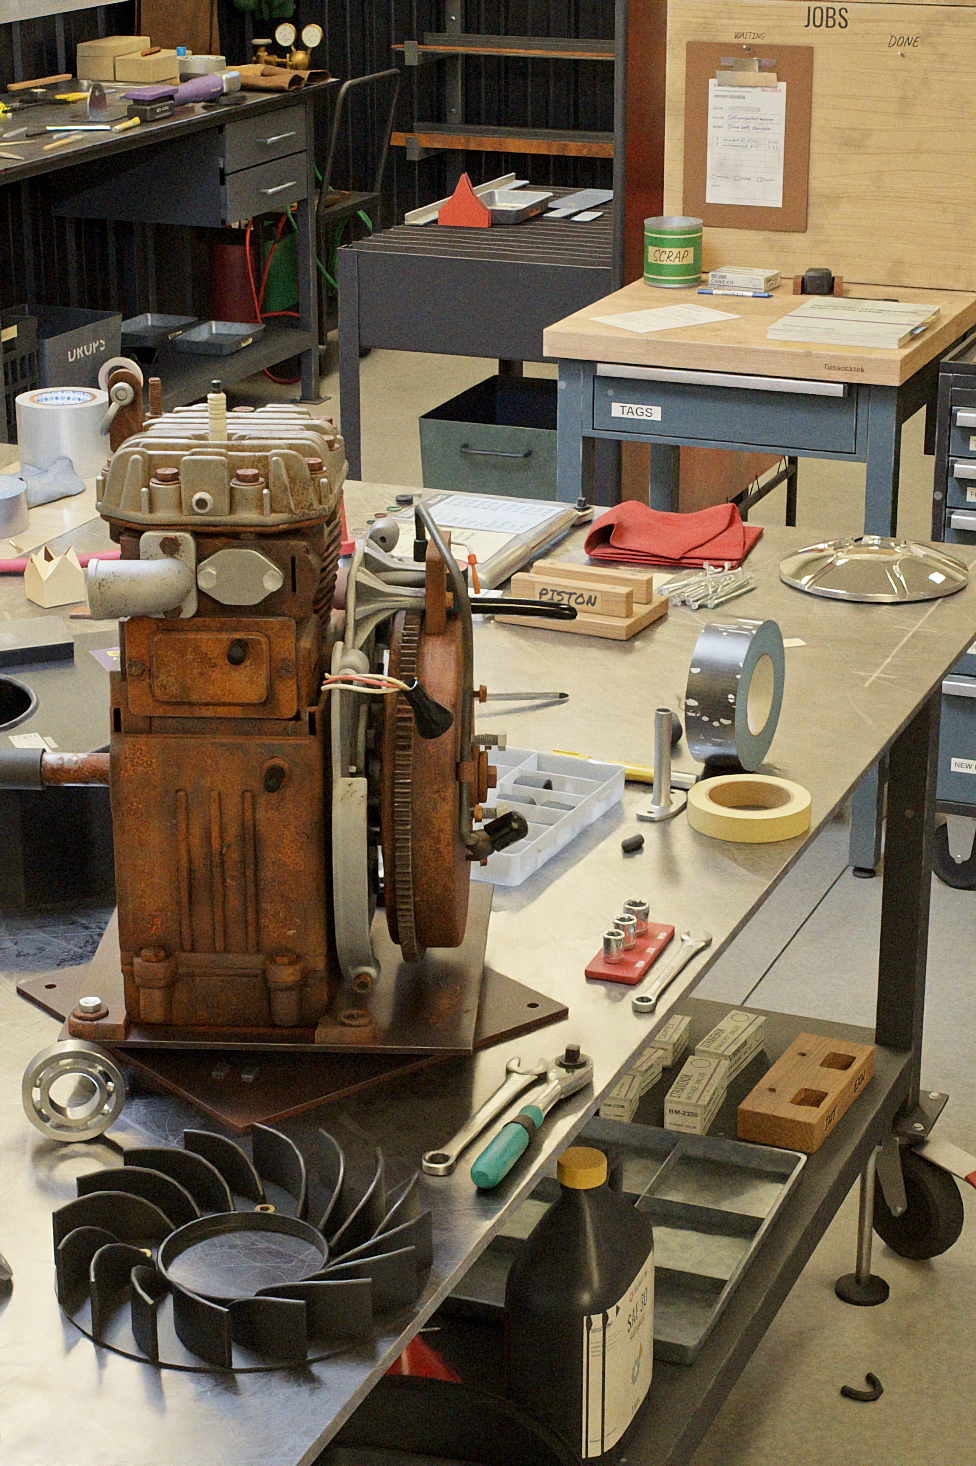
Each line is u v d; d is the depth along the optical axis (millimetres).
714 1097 3313
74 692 2527
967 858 4676
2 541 3443
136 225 8109
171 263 8575
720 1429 3232
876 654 3023
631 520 3424
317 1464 2585
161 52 7857
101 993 2134
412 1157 1973
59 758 2152
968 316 4811
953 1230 3518
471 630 2009
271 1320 1721
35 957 2292
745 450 4592
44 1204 1912
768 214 4997
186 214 7475
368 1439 2640
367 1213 1850
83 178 7561
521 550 3317
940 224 4890
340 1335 1745
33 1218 1894
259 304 8237
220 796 2010
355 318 5679
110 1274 1789
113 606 1920
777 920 4593
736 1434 3222
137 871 2034
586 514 3508
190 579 1937
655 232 4925
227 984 2060
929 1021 4237
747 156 4978
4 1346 1746
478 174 8830
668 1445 2695
